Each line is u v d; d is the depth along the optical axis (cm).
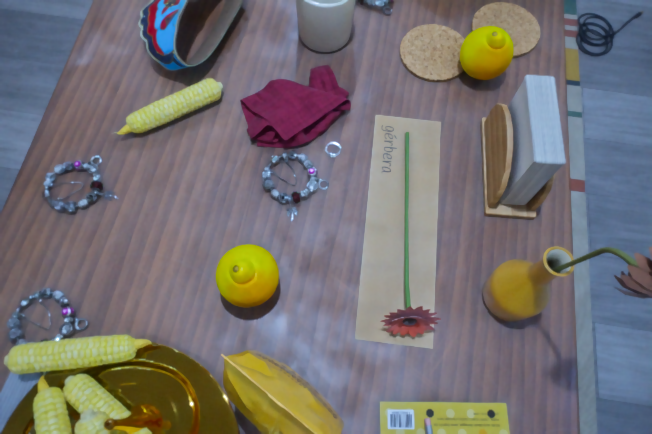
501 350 57.0
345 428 53.6
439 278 60.1
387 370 55.9
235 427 52.1
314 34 69.0
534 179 56.2
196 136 66.8
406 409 53.8
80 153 65.5
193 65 66.5
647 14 175.6
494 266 60.8
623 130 157.2
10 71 160.9
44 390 50.1
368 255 60.9
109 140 66.3
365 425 53.7
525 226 62.9
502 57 65.1
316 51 72.6
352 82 70.7
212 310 58.1
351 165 65.6
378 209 63.3
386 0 75.4
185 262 60.2
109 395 51.8
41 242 60.8
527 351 57.0
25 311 57.6
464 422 53.5
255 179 64.6
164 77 70.3
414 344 57.0
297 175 64.9
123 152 65.7
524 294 52.1
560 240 62.2
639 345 131.9
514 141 59.0
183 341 56.7
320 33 68.5
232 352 56.3
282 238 61.6
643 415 125.3
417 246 61.5
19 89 158.4
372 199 63.8
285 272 60.0
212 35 72.0
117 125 67.2
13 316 56.3
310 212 63.0
